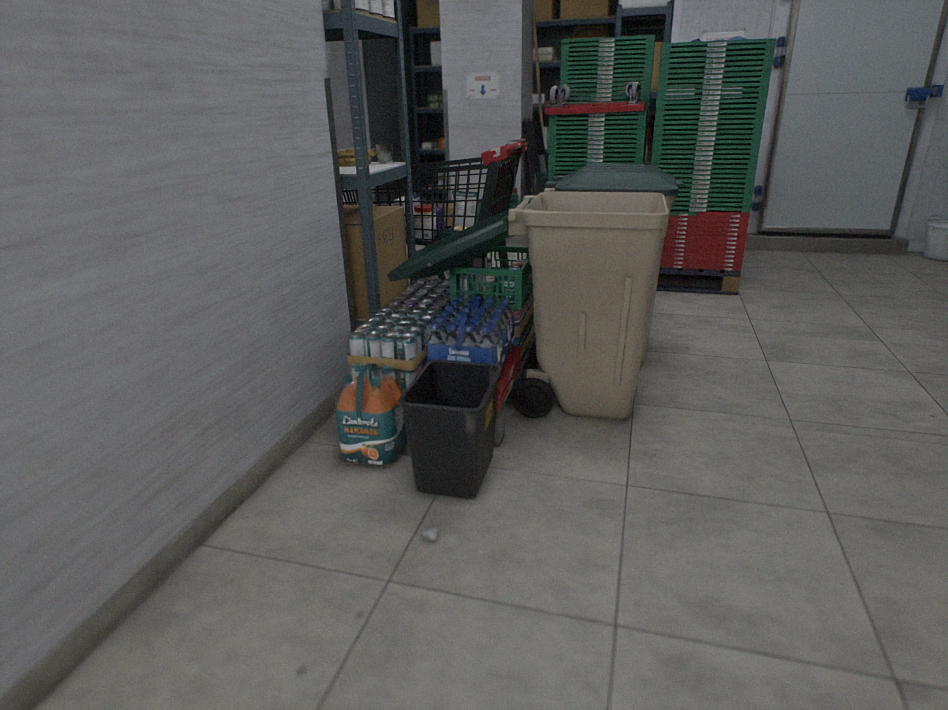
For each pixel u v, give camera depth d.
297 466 2.172
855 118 4.497
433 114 7.919
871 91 4.410
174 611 1.563
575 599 1.569
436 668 1.389
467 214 3.343
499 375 2.051
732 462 2.132
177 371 1.671
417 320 2.392
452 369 2.150
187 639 1.480
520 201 5.846
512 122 5.587
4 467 1.228
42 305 1.277
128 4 1.419
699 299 3.816
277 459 2.170
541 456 2.195
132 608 1.575
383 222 2.749
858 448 2.196
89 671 1.402
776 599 1.554
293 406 2.260
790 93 4.548
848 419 2.390
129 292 1.492
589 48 4.041
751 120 3.492
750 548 1.729
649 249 2.088
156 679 1.379
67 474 1.368
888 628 1.463
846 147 4.581
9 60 1.171
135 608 1.578
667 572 1.650
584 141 3.888
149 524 1.619
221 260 1.807
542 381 2.399
